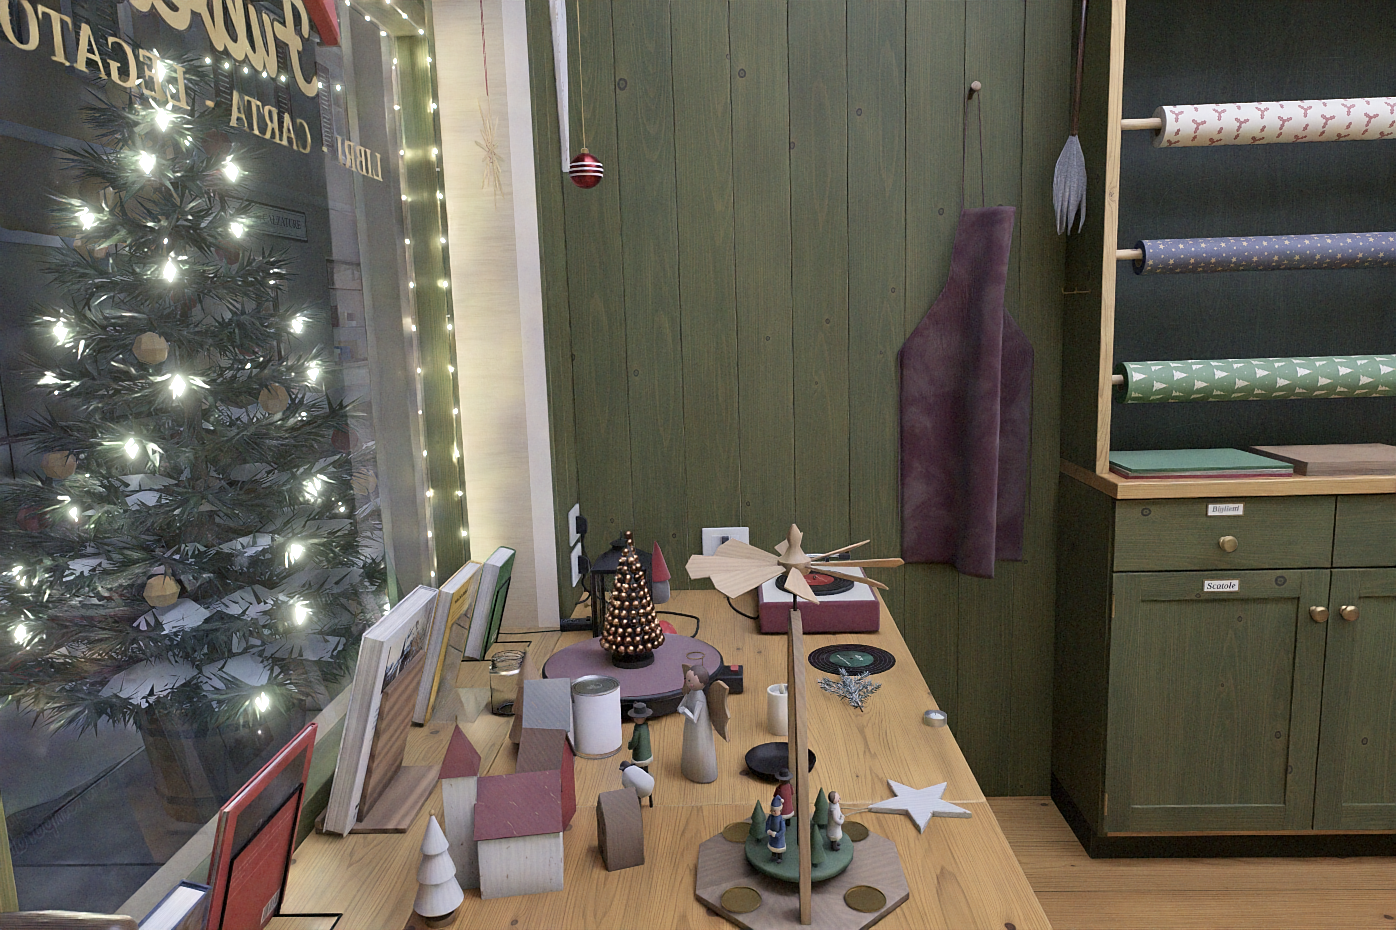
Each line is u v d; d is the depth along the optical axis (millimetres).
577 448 2377
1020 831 2316
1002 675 2428
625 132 2254
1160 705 2075
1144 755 2094
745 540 2390
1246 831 2126
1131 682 2061
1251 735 2078
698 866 1190
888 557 2391
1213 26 2157
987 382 2163
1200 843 2177
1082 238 2144
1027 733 2450
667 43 2219
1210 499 1993
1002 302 2132
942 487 2341
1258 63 2165
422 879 1092
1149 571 2034
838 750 1516
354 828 1311
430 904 1089
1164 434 2304
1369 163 2190
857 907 1090
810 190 2258
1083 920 1976
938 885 1155
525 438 2103
